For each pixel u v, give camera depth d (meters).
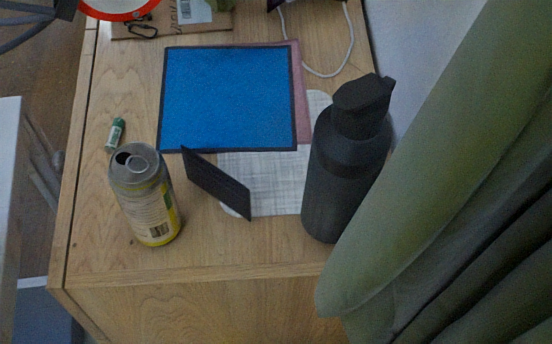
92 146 0.718
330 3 0.864
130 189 0.530
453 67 0.164
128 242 0.651
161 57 0.798
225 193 0.645
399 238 0.184
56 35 1.959
